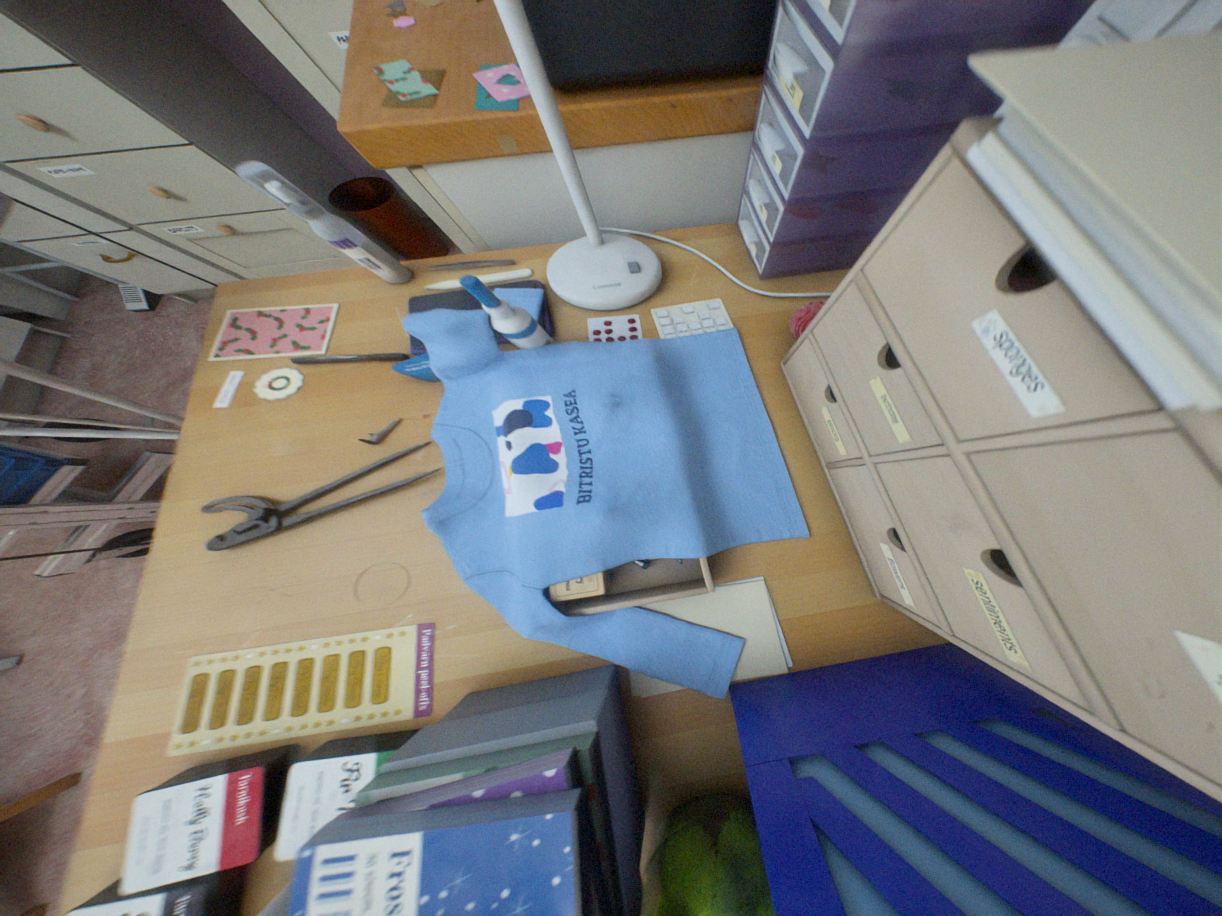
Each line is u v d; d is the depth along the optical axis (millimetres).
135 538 894
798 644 260
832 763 173
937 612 198
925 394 162
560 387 294
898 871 123
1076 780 145
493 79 293
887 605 269
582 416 284
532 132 298
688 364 337
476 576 273
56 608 922
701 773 234
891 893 117
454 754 184
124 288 1222
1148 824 125
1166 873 114
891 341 176
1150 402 89
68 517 766
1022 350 116
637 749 238
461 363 288
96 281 1304
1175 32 148
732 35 262
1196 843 118
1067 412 108
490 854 146
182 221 919
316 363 344
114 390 1146
